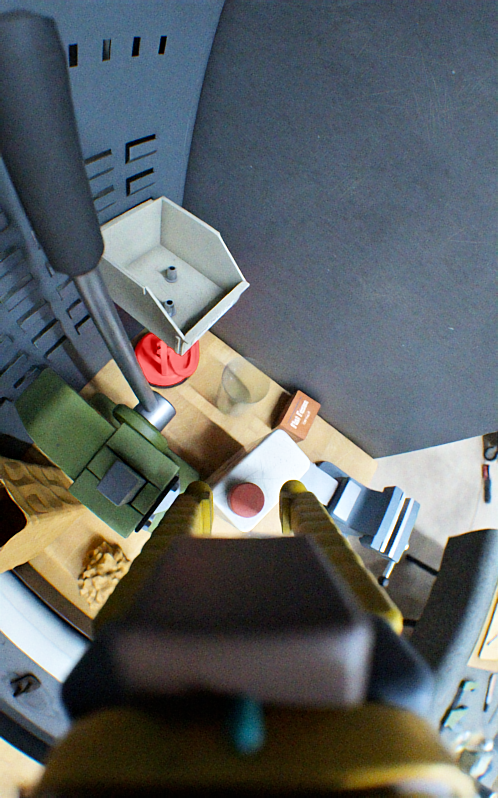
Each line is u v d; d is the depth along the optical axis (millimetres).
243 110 195
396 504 382
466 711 454
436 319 258
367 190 204
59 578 304
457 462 1889
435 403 342
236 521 270
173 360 447
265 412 508
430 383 324
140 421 216
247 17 119
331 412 508
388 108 143
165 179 260
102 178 191
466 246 190
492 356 244
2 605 219
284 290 352
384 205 206
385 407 410
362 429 492
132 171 213
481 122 114
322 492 418
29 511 191
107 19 75
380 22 92
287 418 468
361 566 94
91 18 68
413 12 76
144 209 257
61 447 173
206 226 271
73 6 54
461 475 1860
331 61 131
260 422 498
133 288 237
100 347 390
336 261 278
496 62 76
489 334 231
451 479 1811
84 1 55
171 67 145
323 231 259
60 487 311
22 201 62
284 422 463
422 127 141
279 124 193
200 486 234
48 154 53
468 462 1933
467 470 1901
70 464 172
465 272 206
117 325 136
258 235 306
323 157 201
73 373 363
